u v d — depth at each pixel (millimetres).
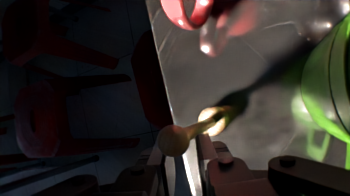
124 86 1082
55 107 661
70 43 827
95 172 1152
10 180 1472
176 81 192
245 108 173
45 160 1303
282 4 161
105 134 1124
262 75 168
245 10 172
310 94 124
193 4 187
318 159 153
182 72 190
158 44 198
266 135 167
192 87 187
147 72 537
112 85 1106
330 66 85
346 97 70
